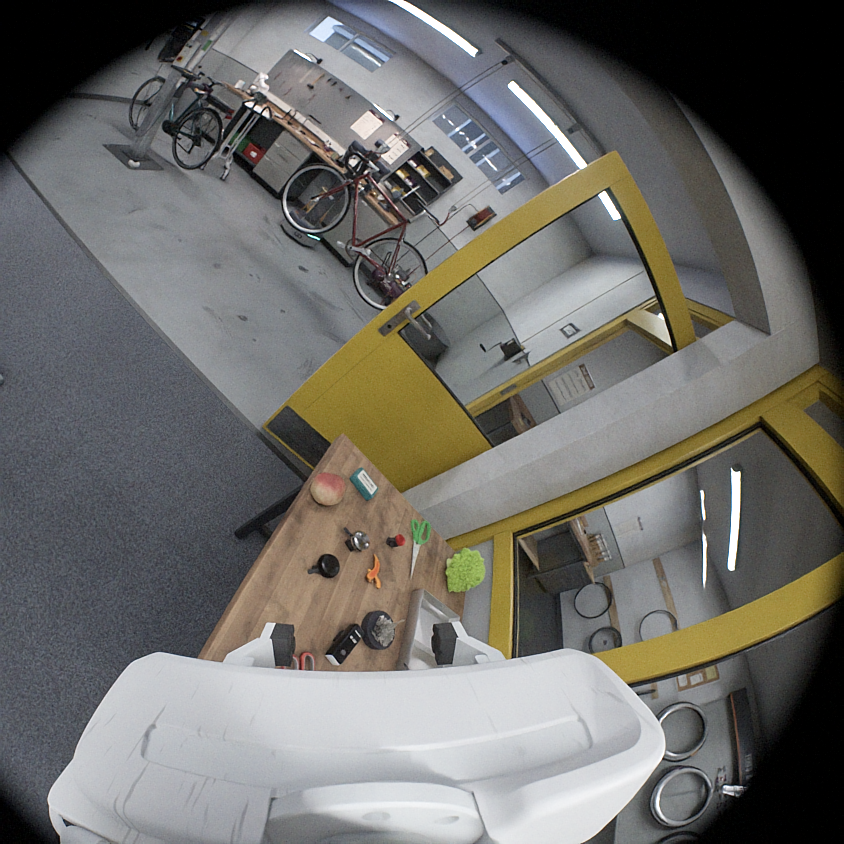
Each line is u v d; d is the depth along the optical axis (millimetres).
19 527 710
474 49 1086
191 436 1402
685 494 2914
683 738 1740
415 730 81
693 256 1188
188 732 73
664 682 2417
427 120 2524
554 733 74
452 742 76
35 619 650
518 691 94
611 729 65
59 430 926
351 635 616
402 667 699
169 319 1517
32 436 829
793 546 887
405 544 939
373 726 83
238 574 1316
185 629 1047
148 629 944
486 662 122
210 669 103
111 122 1476
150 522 1116
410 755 74
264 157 2829
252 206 2742
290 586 614
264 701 91
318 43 1828
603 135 1075
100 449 1047
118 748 56
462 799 52
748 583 1683
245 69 2152
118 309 1278
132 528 1051
